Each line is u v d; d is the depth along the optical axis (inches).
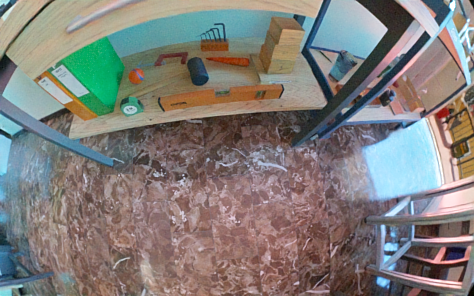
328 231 25.43
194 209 27.66
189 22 22.00
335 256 23.39
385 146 31.17
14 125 27.70
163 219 26.95
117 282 21.59
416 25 3.20
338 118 20.82
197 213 27.43
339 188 28.24
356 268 21.52
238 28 24.31
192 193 28.61
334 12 18.50
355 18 18.22
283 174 29.58
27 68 4.05
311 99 20.40
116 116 19.77
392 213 20.34
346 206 26.86
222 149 31.30
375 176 28.60
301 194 28.22
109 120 19.60
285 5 5.19
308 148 31.22
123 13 4.56
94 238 24.67
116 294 20.36
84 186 28.48
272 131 32.47
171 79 19.96
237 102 20.08
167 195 28.44
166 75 21.87
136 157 30.84
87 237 24.55
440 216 6.21
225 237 25.98
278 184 28.98
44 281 16.29
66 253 22.18
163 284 22.45
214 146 31.50
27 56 3.42
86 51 12.63
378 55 8.30
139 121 19.39
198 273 23.58
